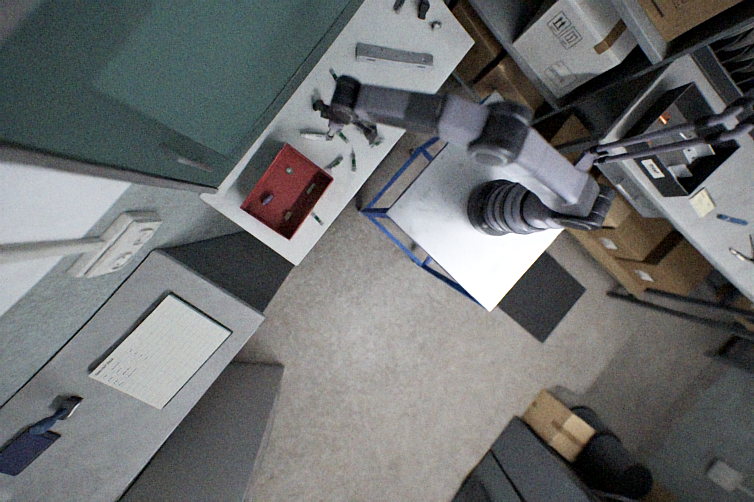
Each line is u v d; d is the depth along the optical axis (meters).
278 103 0.733
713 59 1.033
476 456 2.279
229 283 0.902
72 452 0.801
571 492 1.768
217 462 1.134
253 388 1.571
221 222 1.107
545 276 2.153
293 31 0.578
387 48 0.805
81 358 0.769
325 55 0.780
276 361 1.837
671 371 2.540
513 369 2.229
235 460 1.154
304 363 1.877
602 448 2.138
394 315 1.957
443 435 2.188
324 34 0.707
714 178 1.161
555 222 0.652
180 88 0.425
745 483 2.184
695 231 1.187
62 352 0.759
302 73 0.736
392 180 1.608
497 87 1.569
